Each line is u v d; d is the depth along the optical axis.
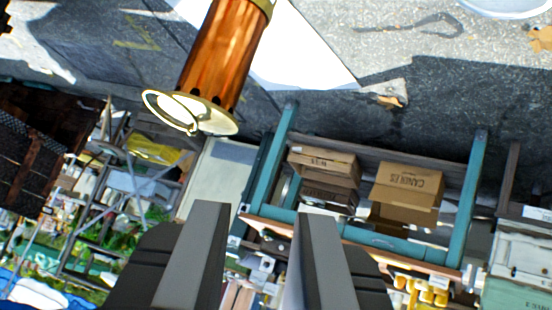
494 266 2.474
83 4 2.740
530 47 1.851
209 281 0.065
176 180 6.117
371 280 0.079
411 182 2.759
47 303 5.810
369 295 0.075
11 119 2.360
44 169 2.562
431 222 2.923
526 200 3.358
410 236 5.583
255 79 2.914
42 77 4.369
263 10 0.534
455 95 2.365
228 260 9.455
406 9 1.886
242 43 0.518
